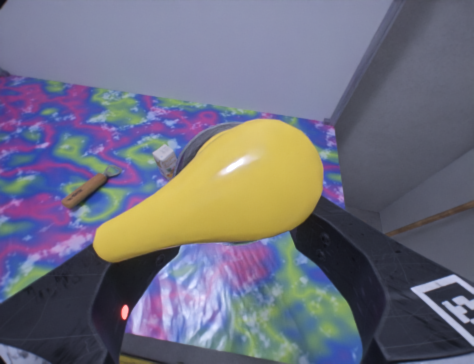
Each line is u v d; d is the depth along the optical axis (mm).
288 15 522
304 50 581
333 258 85
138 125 697
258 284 460
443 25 600
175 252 102
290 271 479
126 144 650
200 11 542
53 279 62
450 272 62
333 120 730
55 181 566
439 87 736
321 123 757
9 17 619
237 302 439
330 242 85
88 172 588
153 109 744
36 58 727
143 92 776
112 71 723
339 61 590
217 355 987
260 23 544
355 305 74
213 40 594
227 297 443
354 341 415
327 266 89
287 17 525
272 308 437
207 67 662
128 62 687
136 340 999
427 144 935
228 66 649
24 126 664
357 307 73
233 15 538
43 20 618
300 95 693
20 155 604
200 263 476
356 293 74
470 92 731
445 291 56
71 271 65
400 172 1106
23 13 607
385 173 1133
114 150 635
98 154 623
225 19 548
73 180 571
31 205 525
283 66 625
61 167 591
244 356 991
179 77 705
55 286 60
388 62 702
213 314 425
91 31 624
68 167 592
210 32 579
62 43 668
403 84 750
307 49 577
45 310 54
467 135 865
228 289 451
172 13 555
